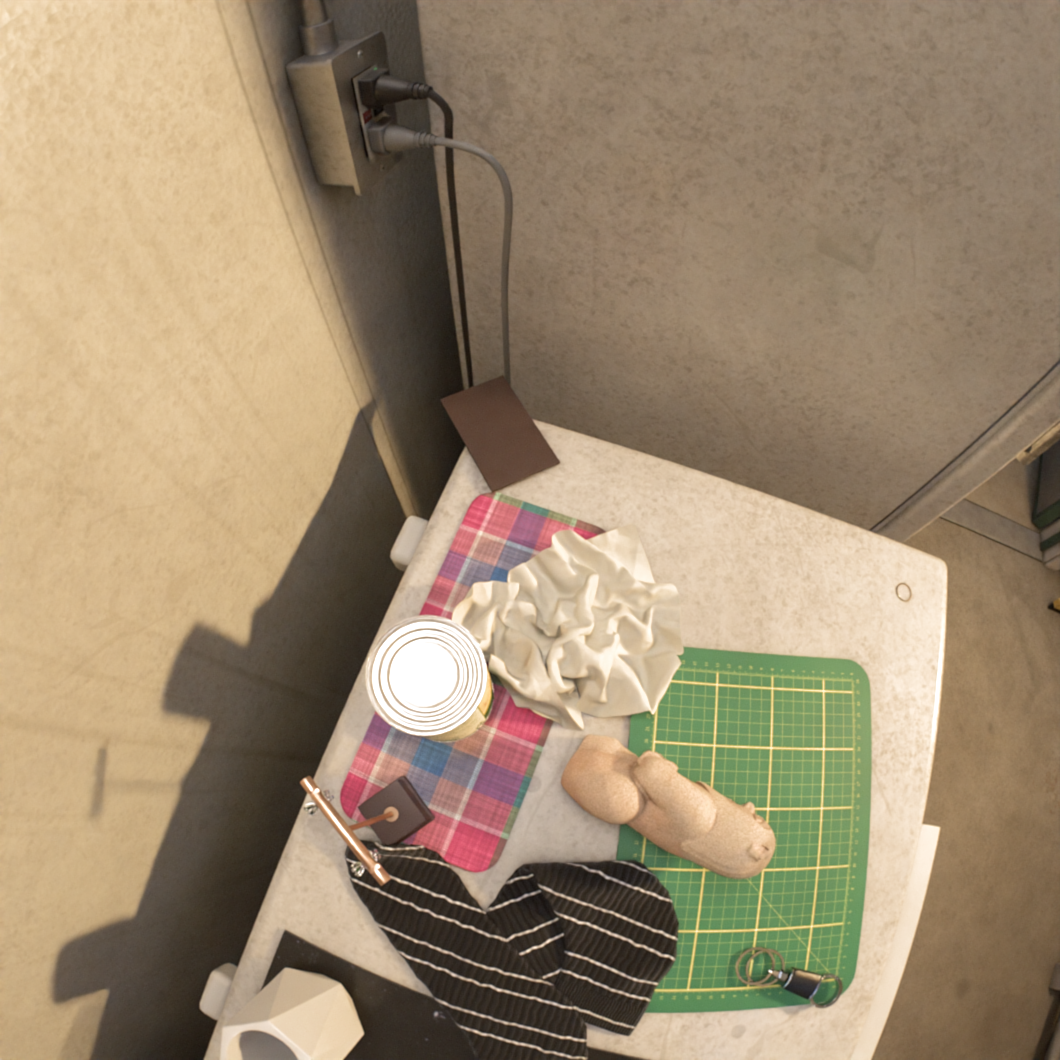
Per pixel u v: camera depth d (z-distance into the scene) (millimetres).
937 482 503
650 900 341
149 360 287
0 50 115
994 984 809
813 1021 289
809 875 343
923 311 342
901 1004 838
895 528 589
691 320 458
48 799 272
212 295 318
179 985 468
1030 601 1282
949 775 1090
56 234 192
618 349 526
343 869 358
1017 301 288
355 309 501
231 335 352
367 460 646
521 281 490
